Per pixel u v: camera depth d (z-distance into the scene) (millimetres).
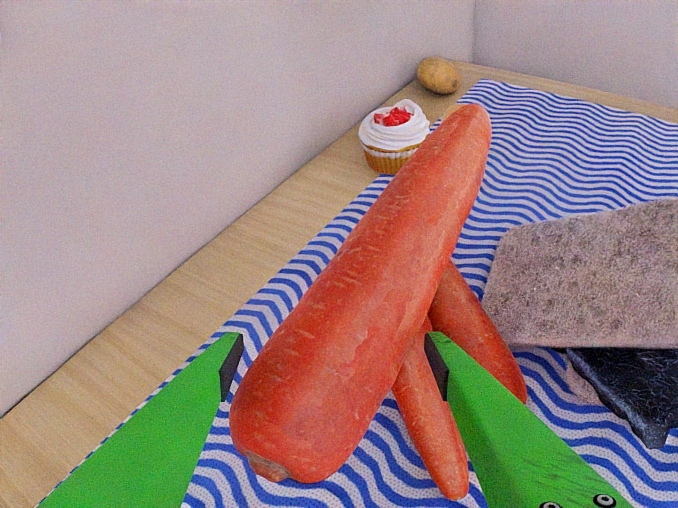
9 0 236
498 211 425
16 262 290
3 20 238
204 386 116
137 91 324
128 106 322
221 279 391
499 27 730
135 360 337
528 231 337
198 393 113
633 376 244
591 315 267
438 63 566
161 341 349
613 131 510
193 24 341
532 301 303
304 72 460
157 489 79
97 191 324
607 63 669
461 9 692
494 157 486
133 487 76
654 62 630
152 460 85
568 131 515
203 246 427
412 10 582
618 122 523
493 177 462
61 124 287
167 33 327
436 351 141
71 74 281
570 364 289
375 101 582
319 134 512
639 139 495
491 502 89
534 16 690
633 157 471
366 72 545
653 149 480
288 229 430
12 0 237
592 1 632
